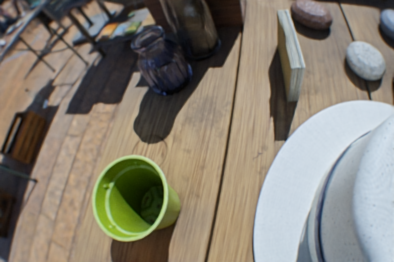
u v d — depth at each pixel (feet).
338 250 0.462
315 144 0.843
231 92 1.093
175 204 0.814
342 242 0.442
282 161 0.851
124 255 0.865
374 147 0.427
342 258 0.444
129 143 1.135
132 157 0.751
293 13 1.148
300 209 0.753
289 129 0.916
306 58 1.055
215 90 1.126
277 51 1.130
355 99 0.874
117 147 1.147
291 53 0.799
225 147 0.979
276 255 0.698
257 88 1.059
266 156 0.895
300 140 0.868
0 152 4.756
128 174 0.826
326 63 1.006
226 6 1.181
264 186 0.823
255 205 0.819
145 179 0.893
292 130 0.910
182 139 1.052
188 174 0.962
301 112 0.933
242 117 1.011
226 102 1.074
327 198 0.593
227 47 1.248
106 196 0.772
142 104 1.233
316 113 0.909
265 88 1.045
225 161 0.997
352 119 0.833
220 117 1.045
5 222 4.216
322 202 0.627
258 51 1.167
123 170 0.804
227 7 1.186
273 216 0.768
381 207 0.361
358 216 0.386
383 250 0.323
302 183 0.793
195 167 0.968
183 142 1.043
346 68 0.957
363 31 1.024
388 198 0.363
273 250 0.709
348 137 0.807
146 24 4.965
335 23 1.109
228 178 0.902
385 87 0.844
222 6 1.187
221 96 1.099
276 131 0.931
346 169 0.530
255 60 1.143
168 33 1.484
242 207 0.831
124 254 0.868
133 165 0.797
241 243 0.767
